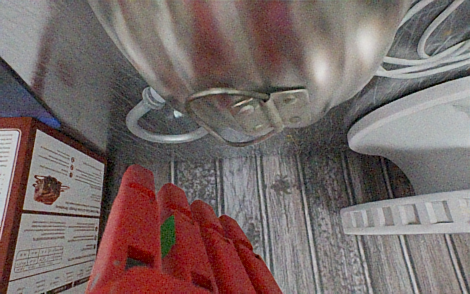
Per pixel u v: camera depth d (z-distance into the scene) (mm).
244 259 117
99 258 69
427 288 495
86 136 374
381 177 558
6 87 244
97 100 282
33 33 190
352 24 80
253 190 534
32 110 287
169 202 118
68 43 201
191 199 524
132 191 97
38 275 296
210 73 85
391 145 370
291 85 92
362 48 90
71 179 366
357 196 544
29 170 288
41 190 305
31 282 286
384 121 333
